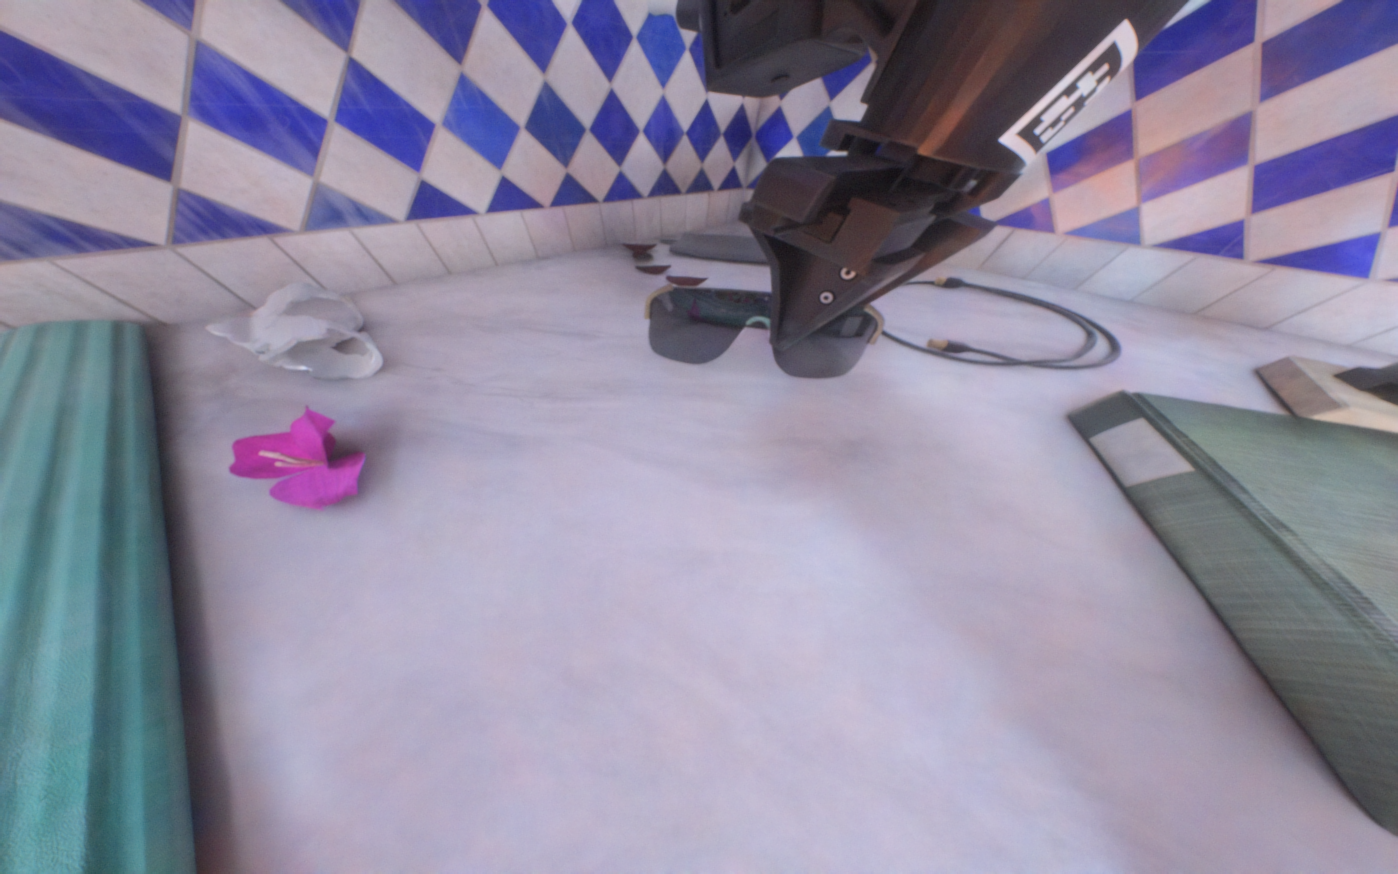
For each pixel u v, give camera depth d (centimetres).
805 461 15.4
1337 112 21.7
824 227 9.1
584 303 27.8
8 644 8.0
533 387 18.9
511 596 10.6
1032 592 11.3
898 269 9.6
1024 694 9.2
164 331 21.9
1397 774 7.4
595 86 29.1
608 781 7.7
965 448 16.4
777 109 40.6
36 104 15.5
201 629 9.6
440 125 24.7
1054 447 16.7
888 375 21.2
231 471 12.7
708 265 36.6
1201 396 20.7
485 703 8.7
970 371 21.9
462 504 13.0
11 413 13.4
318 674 9.0
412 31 21.0
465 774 7.7
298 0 17.9
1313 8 20.2
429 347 21.7
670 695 8.9
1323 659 8.8
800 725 8.6
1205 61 23.2
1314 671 8.8
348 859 6.8
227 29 17.2
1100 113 27.1
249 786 7.5
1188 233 28.4
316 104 20.5
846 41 10.0
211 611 10.0
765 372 20.9
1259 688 9.5
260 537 11.7
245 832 7.0
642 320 25.8
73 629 8.4
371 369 18.9
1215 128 24.6
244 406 16.8
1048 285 35.7
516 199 31.1
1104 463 15.8
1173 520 12.6
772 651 9.7
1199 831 7.5
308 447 13.8
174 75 17.1
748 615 10.4
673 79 32.9
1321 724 8.5
